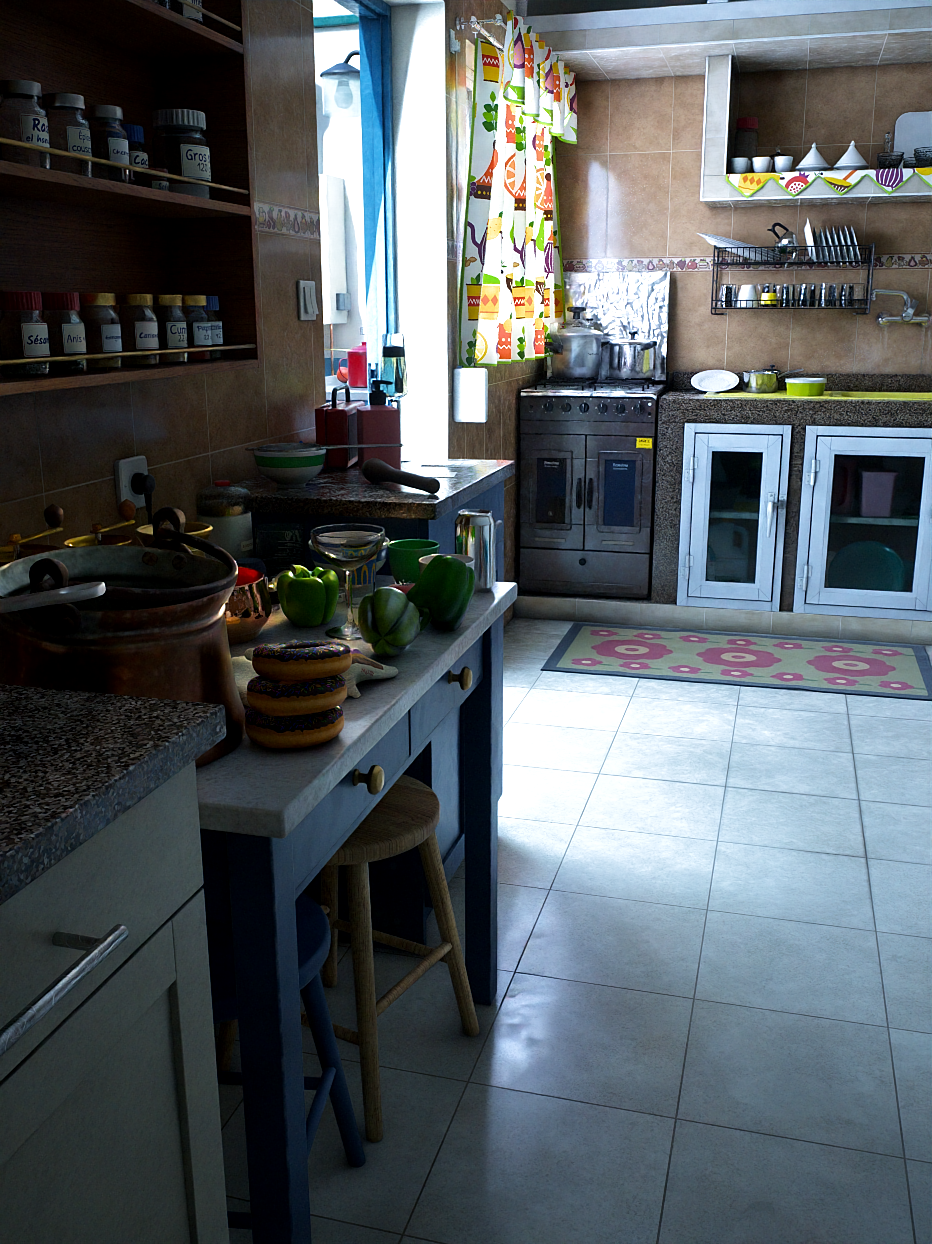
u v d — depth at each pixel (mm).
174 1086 970
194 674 1130
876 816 2798
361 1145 1654
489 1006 2042
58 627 1057
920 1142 1698
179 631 1108
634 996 2069
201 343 1787
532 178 4118
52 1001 703
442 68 3303
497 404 4153
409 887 2178
